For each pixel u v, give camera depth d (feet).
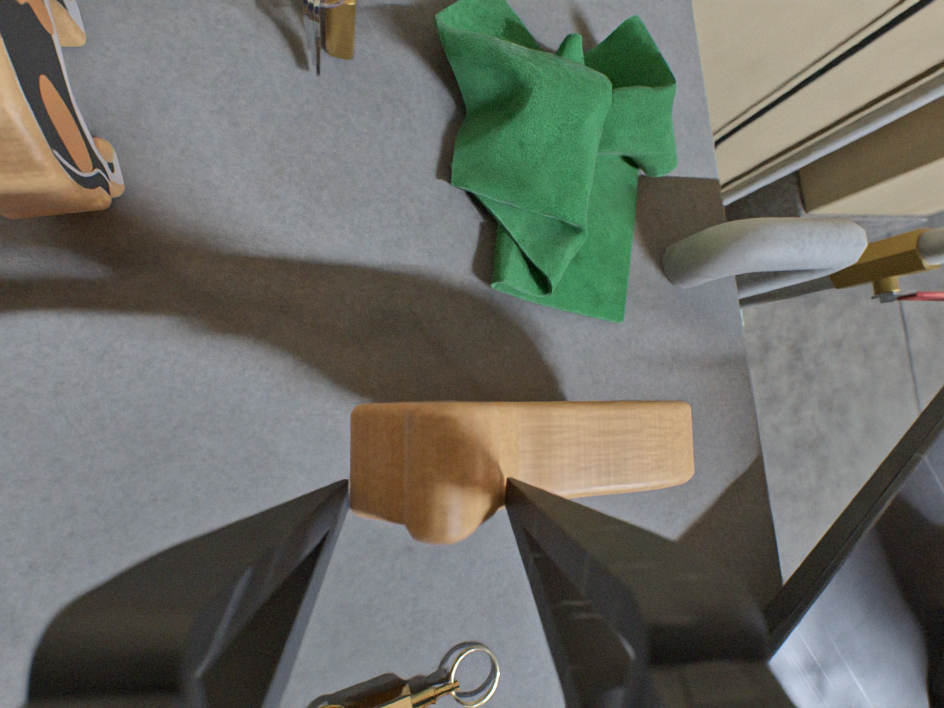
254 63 0.730
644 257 0.944
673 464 0.586
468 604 0.762
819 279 1.360
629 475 0.550
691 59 1.036
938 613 0.908
